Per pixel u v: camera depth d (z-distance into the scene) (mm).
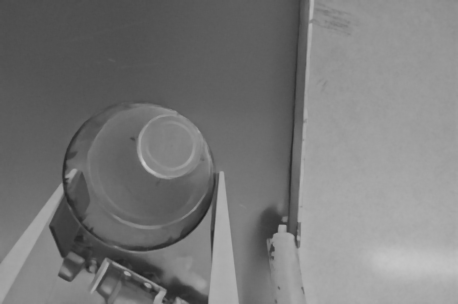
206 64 390
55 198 159
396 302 1222
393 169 1195
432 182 1207
